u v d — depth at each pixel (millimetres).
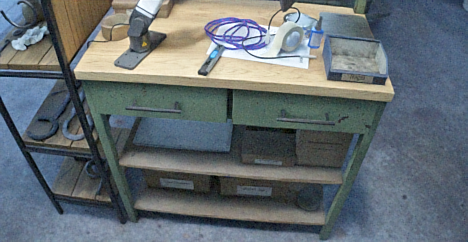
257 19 1226
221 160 1380
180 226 1659
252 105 1066
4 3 3361
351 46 1054
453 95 2385
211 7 1284
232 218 1562
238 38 1133
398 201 1761
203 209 1580
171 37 1136
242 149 1341
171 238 1613
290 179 1328
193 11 1261
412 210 1720
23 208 1680
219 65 1032
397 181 1852
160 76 1004
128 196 1506
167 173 1558
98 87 1069
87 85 1075
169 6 1231
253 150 1339
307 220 1546
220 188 1661
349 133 1226
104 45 1105
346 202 1762
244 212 1573
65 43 1003
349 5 2531
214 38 1110
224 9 1274
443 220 1670
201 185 1604
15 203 1697
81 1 1067
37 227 1610
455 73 2581
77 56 2619
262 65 1036
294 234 1638
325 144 1278
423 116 2218
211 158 1386
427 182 1844
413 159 1961
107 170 1679
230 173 1338
